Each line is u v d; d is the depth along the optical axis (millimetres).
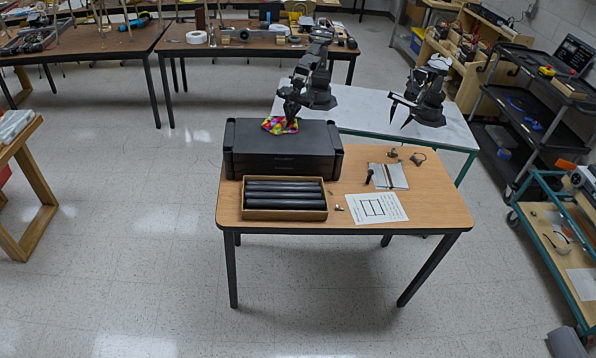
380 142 2688
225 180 1279
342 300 1681
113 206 2168
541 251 1654
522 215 1850
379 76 3620
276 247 1936
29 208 2146
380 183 1259
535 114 2086
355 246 1933
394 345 1491
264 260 1871
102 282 1751
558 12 1984
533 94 2284
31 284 1718
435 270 1793
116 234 1997
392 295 1691
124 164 2483
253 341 1530
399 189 1237
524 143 2414
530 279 1705
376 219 1133
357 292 1713
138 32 2591
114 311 1628
